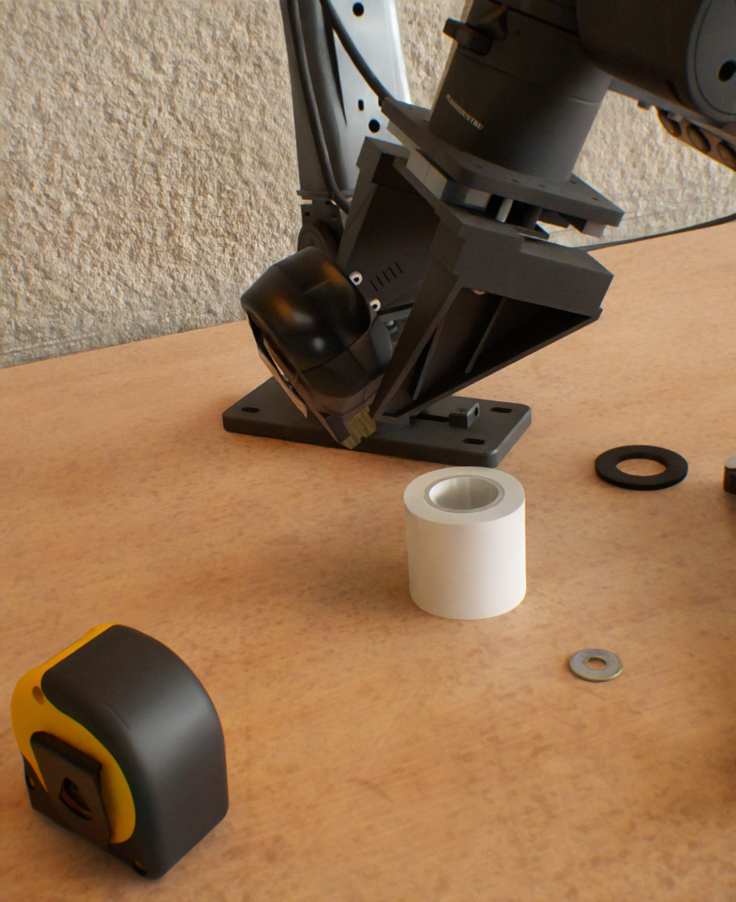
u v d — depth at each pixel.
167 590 0.550
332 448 0.683
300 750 0.435
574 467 0.632
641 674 0.459
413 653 0.485
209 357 0.849
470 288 0.409
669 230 1.117
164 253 0.942
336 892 0.369
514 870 0.371
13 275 0.905
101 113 0.883
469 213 0.411
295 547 0.577
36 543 0.605
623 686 0.453
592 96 0.422
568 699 0.448
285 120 0.937
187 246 0.947
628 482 0.601
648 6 0.349
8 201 0.882
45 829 0.408
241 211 0.953
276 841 0.392
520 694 0.454
